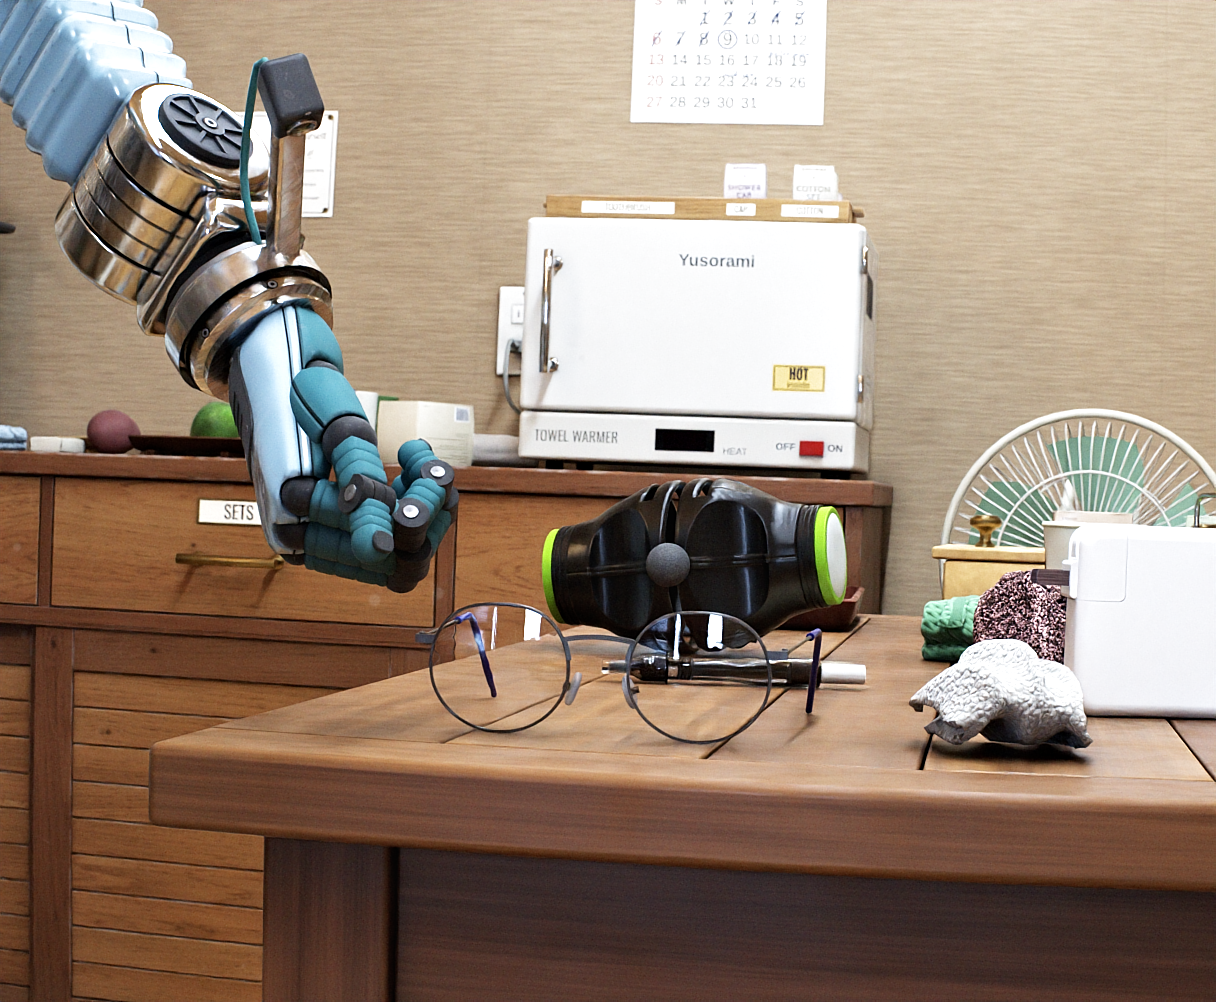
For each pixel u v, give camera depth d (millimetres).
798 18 2909
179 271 795
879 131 2894
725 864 658
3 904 2653
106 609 2618
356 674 2555
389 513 726
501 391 2971
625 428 2558
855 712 892
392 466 2531
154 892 2600
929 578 2883
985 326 2872
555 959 705
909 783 665
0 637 2648
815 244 2522
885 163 2893
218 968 2587
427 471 757
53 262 3074
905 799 650
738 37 2922
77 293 3068
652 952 700
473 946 709
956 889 685
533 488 2505
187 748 686
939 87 2882
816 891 692
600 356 2560
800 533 1145
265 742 703
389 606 2543
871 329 2705
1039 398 2861
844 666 999
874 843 651
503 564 2522
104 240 817
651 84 2940
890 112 2892
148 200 804
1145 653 895
